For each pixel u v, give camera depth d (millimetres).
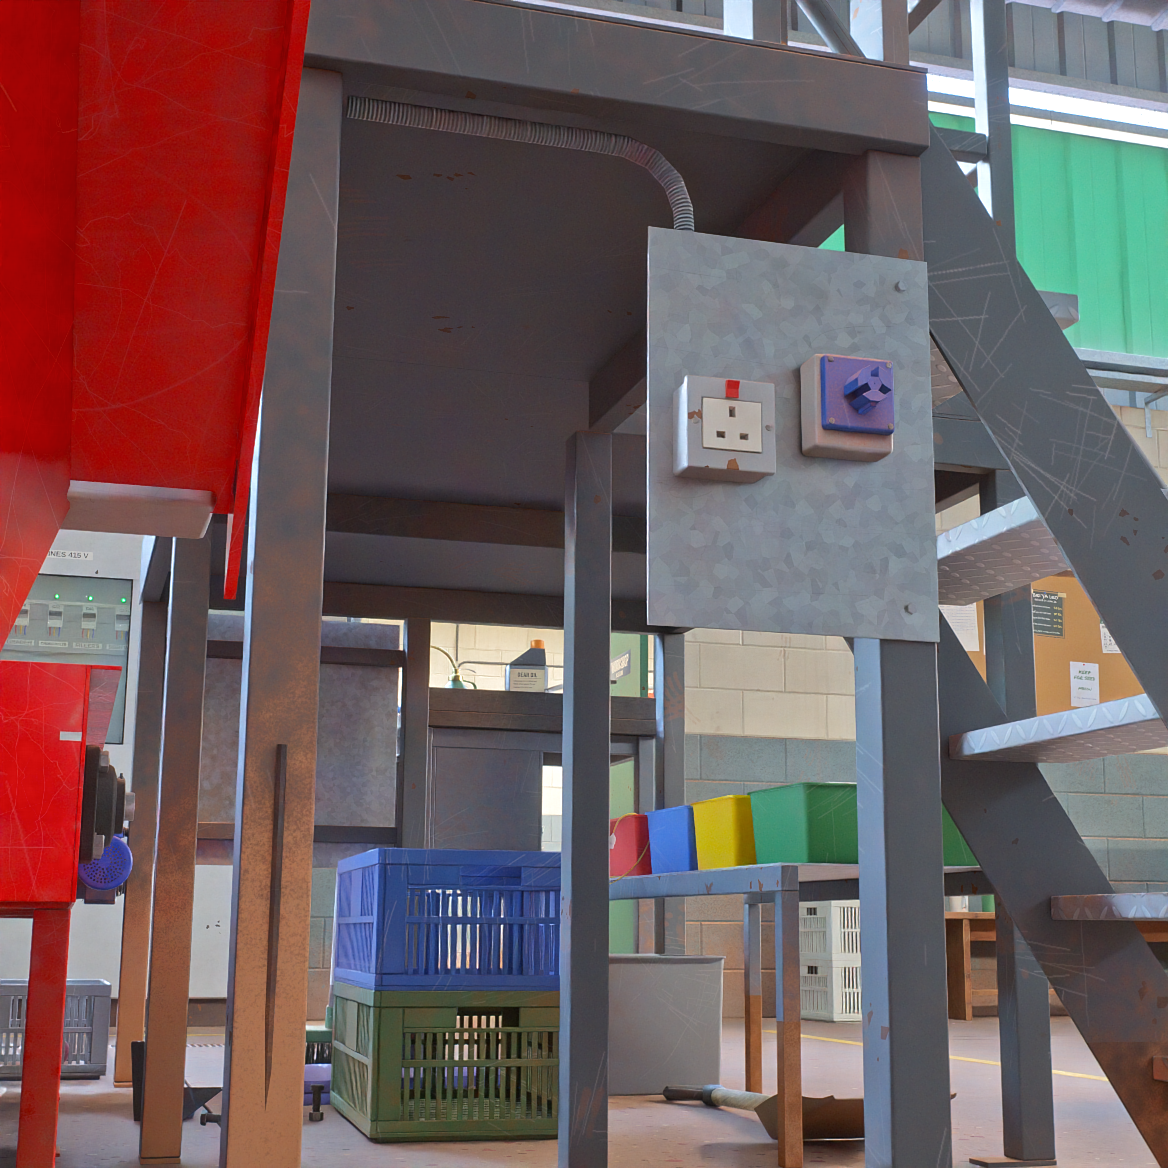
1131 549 1736
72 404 416
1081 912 2138
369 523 3414
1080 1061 4919
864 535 1625
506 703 4442
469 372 2663
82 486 435
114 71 351
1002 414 1722
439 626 12729
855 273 1676
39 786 1443
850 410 1589
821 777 7624
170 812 2708
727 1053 5148
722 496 1591
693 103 1642
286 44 339
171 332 403
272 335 1502
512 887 3024
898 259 1693
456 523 3466
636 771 4546
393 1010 2932
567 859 2570
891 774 1591
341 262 2229
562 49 1613
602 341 2518
